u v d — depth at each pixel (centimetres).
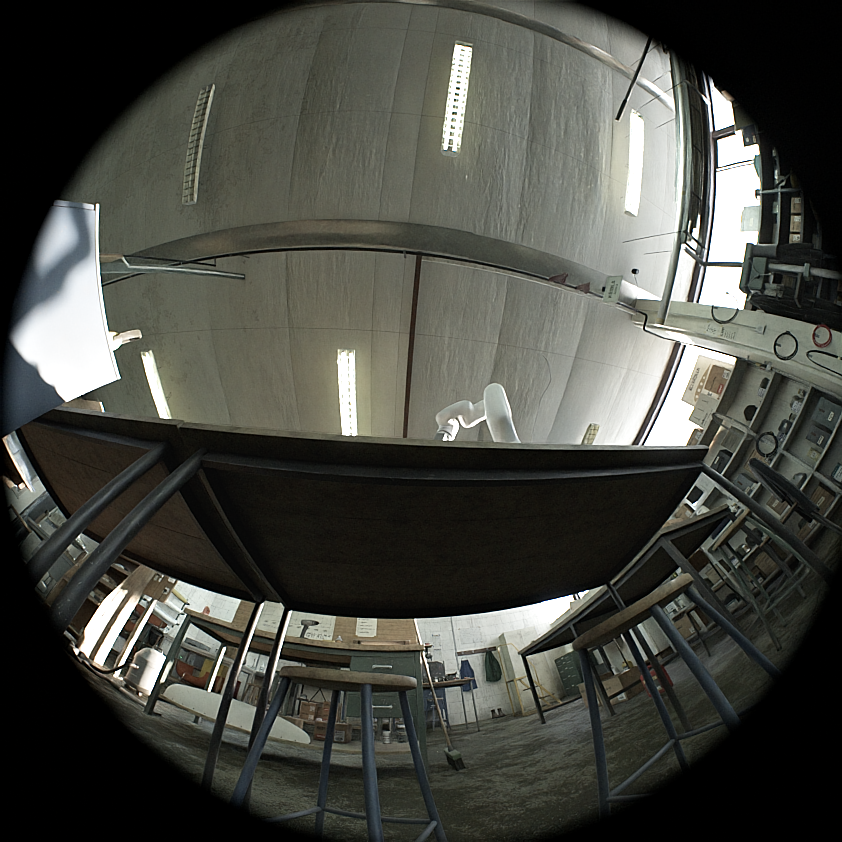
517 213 203.4
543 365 286.7
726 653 55.5
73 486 38.1
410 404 296.9
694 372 258.4
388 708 90.4
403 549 55.0
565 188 188.1
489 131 157.1
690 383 266.2
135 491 40.8
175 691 56.1
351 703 89.5
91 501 16.8
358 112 138.0
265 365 252.7
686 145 92.3
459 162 174.2
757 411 138.1
